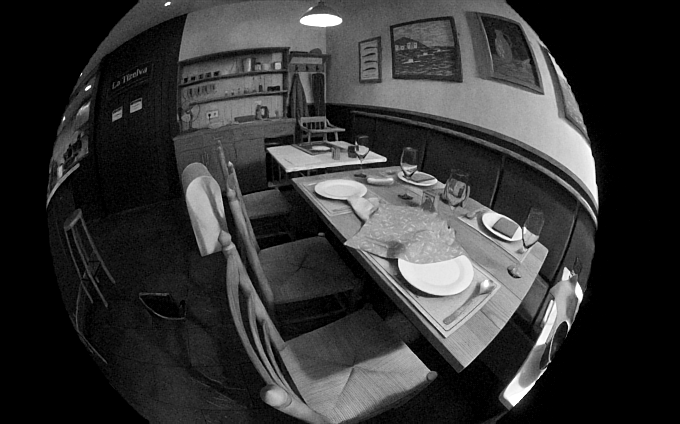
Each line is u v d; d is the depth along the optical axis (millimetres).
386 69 1842
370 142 2255
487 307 383
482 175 1157
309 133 2633
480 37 794
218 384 775
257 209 1522
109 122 1859
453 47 1060
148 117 2221
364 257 596
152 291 1286
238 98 2666
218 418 559
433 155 1537
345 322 739
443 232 655
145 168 2482
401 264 528
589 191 270
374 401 442
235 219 662
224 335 1092
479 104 1085
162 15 1280
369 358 603
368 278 1264
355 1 1810
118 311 970
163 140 2470
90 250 1487
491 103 988
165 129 2423
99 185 2071
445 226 695
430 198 787
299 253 1116
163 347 882
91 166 1836
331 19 1301
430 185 1065
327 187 994
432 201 784
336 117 2963
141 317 1027
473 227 700
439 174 1504
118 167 2233
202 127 2629
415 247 587
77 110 1964
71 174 795
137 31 1229
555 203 630
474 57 948
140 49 1589
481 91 1027
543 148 691
